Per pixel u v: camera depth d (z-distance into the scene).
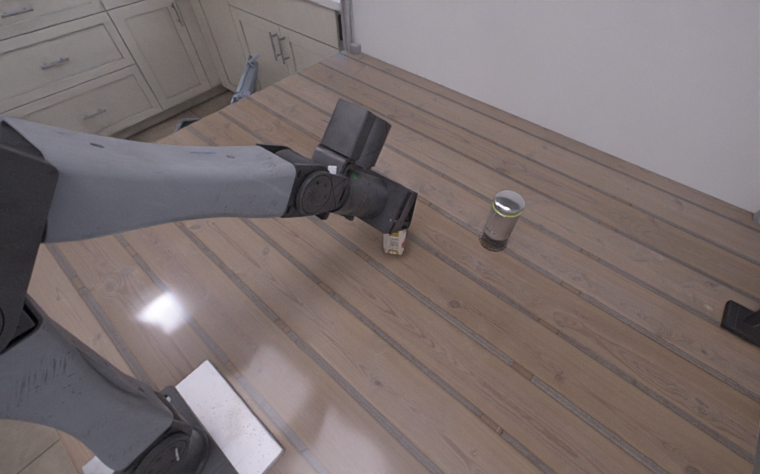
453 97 0.993
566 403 0.489
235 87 2.370
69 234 0.178
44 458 1.163
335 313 0.573
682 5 0.602
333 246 0.659
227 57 2.198
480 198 0.741
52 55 1.746
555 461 0.446
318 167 0.329
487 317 0.570
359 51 1.157
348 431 0.465
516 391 0.498
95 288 0.599
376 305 0.582
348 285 0.606
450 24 0.902
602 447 0.456
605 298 0.593
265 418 0.475
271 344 0.539
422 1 0.914
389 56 1.100
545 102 0.863
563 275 0.621
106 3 1.798
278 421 0.473
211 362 0.515
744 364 0.524
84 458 0.445
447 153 0.835
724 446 0.457
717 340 0.547
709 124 0.677
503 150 0.843
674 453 0.452
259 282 0.609
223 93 2.617
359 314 0.572
